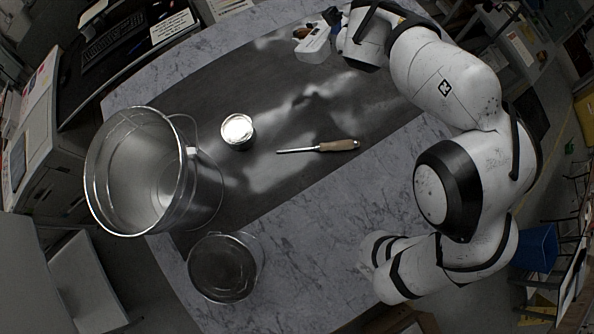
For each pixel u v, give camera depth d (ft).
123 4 3.295
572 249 5.706
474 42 6.223
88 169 1.603
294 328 2.540
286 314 2.571
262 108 2.998
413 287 1.390
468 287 5.505
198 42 3.167
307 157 2.908
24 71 4.263
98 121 4.601
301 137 2.948
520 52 3.803
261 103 3.010
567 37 5.519
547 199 6.093
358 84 3.109
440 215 0.776
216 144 2.898
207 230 2.713
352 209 2.821
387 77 3.152
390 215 2.822
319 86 3.079
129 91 3.000
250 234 2.729
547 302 4.245
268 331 2.520
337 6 3.370
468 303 5.409
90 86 2.938
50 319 1.822
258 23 3.251
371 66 1.693
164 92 3.004
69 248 4.535
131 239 5.450
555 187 6.208
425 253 1.295
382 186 2.881
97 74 2.980
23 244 2.084
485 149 0.721
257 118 2.972
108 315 4.292
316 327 2.550
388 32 1.587
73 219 4.883
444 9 6.226
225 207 2.770
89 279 4.438
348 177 2.885
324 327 2.552
